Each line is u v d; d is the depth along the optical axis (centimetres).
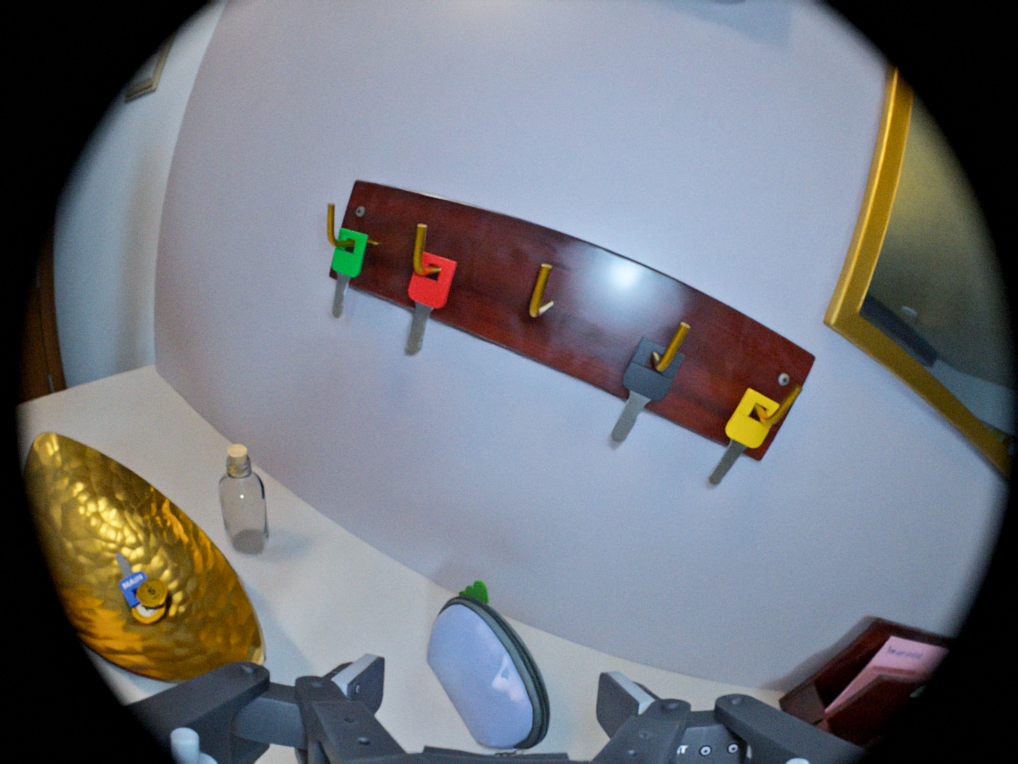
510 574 26.2
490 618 18.0
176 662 11.0
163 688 10.4
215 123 22.1
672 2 12.0
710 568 21.8
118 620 11.2
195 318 29.2
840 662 19.2
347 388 25.2
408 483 26.1
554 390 21.2
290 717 5.5
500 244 18.2
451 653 18.7
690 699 22.9
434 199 18.3
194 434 30.5
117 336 42.6
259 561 22.8
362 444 26.3
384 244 19.8
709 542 21.3
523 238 17.8
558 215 18.3
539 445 22.4
